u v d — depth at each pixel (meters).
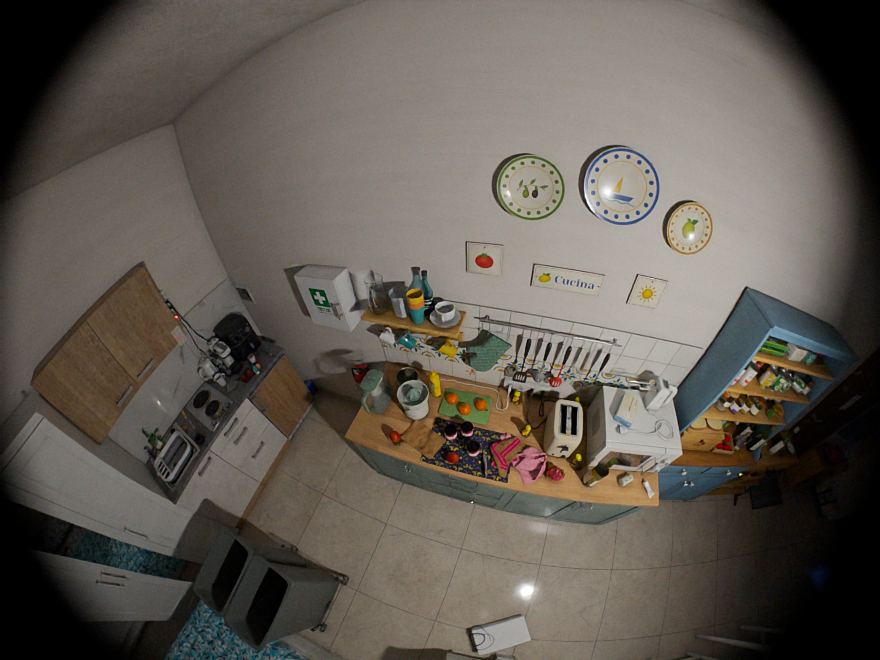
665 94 0.436
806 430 0.799
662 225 0.731
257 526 1.609
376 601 1.265
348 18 0.523
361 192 1.057
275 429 2.002
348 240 1.258
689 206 0.624
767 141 0.308
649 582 1.055
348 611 1.185
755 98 0.248
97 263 0.753
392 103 0.761
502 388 1.620
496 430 1.417
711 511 1.272
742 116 0.320
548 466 1.206
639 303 0.959
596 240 0.879
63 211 0.432
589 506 1.174
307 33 0.571
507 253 1.050
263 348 2.004
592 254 0.921
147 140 0.812
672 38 0.286
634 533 1.406
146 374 1.050
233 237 1.521
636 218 0.745
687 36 0.253
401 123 0.810
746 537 0.909
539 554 1.464
